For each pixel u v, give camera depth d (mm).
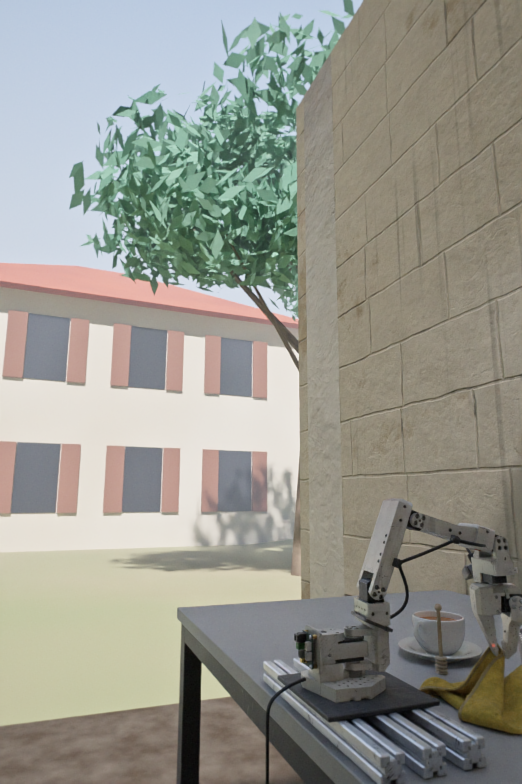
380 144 2563
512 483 1675
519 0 1791
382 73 2592
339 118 2996
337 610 1388
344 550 2610
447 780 558
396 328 2329
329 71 3164
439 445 2010
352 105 2861
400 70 2444
